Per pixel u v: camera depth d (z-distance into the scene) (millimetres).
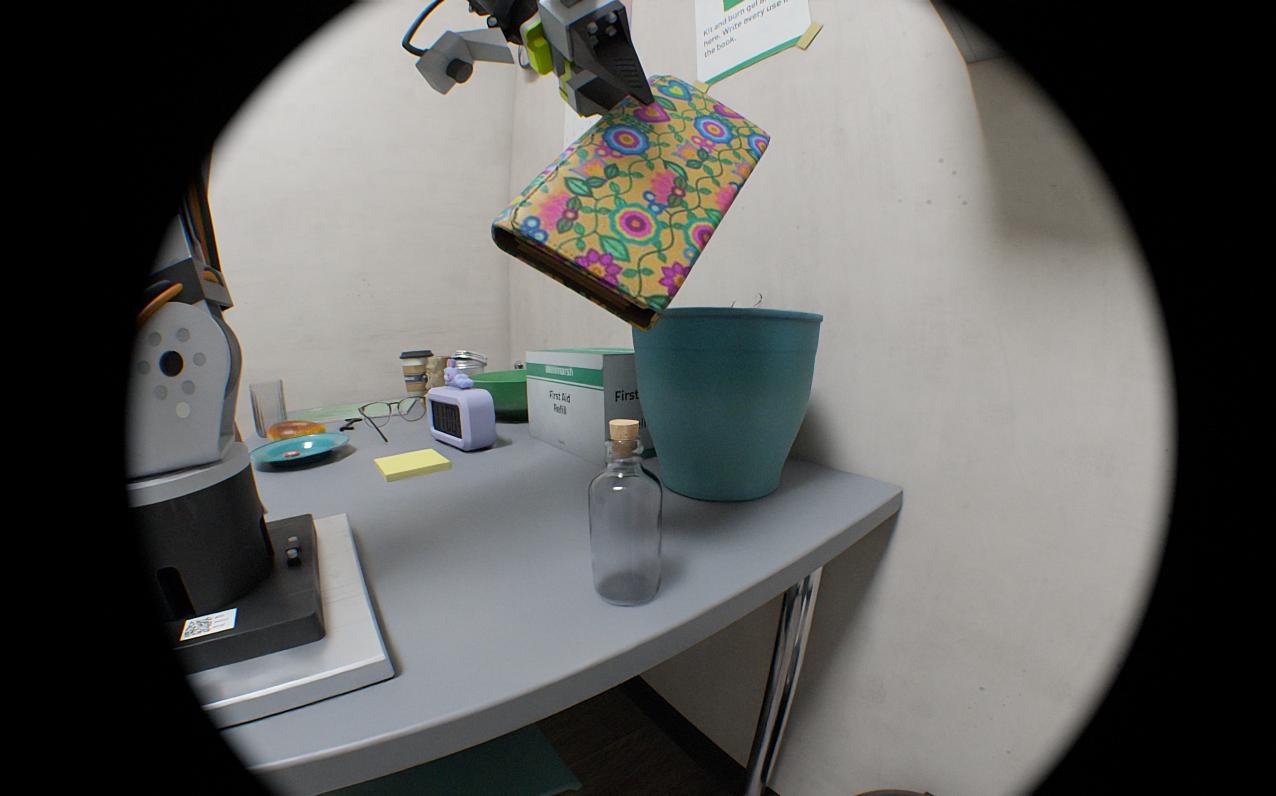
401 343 1084
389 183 951
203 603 126
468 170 1078
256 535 164
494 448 540
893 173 346
